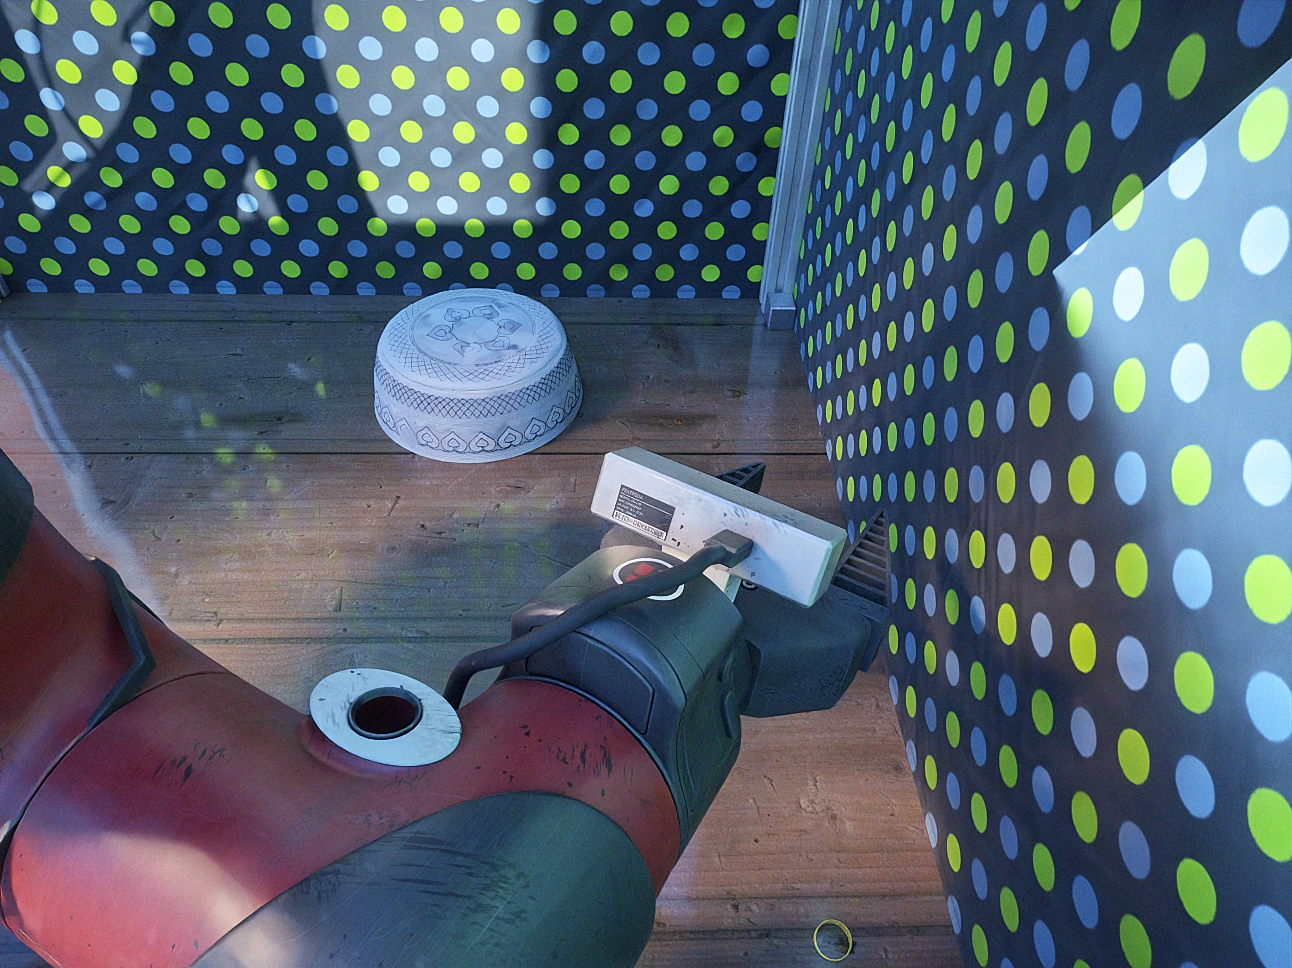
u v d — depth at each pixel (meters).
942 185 0.511
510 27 0.760
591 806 0.234
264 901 0.198
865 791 0.551
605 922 0.223
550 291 0.940
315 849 0.207
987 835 0.450
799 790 0.550
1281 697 0.254
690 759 0.274
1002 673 0.433
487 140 0.827
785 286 0.910
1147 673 0.317
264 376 0.833
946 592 0.504
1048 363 0.388
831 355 0.762
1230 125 0.275
